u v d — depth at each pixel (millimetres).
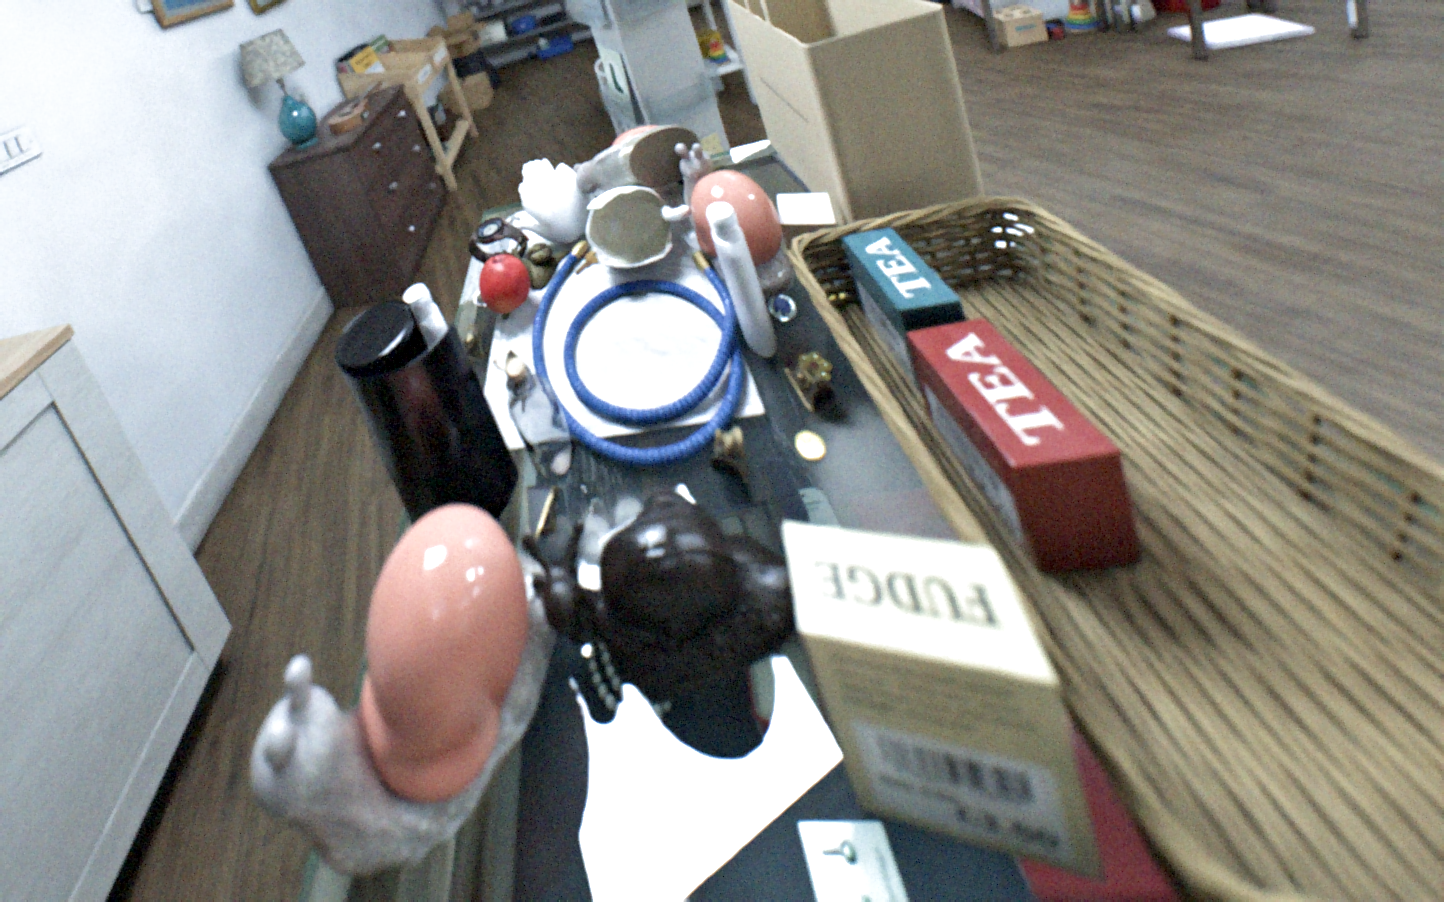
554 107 3594
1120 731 224
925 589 214
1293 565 249
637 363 478
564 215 658
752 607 289
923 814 218
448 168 2897
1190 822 200
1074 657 245
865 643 206
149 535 1022
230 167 1946
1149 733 220
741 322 452
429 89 4137
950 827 215
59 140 1409
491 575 286
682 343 481
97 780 848
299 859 833
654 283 550
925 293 360
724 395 423
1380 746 203
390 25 3800
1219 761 210
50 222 1327
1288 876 187
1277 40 1836
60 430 947
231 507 1481
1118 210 1423
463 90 4119
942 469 328
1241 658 231
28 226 1279
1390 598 232
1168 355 323
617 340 509
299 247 2162
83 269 1365
